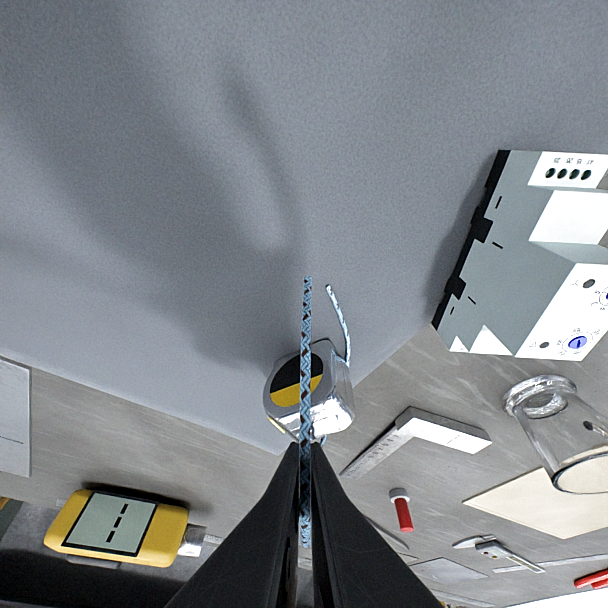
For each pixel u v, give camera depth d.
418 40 0.112
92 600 1.543
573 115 0.124
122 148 0.138
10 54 0.119
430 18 0.108
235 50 0.116
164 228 0.161
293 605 0.056
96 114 0.130
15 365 0.234
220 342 0.210
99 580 1.553
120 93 0.125
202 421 0.269
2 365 0.234
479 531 0.409
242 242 0.164
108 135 0.135
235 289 0.182
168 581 1.666
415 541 0.442
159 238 0.164
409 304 0.184
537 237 0.111
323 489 0.058
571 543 0.423
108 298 0.190
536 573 0.513
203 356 0.219
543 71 0.116
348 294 0.181
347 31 0.111
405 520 0.315
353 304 0.186
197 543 0.367
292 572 0.055
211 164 0.141
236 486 0.354
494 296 0.129
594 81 0.117
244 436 0.282
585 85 0.118
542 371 0.219
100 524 0.331
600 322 0.104
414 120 0.127
